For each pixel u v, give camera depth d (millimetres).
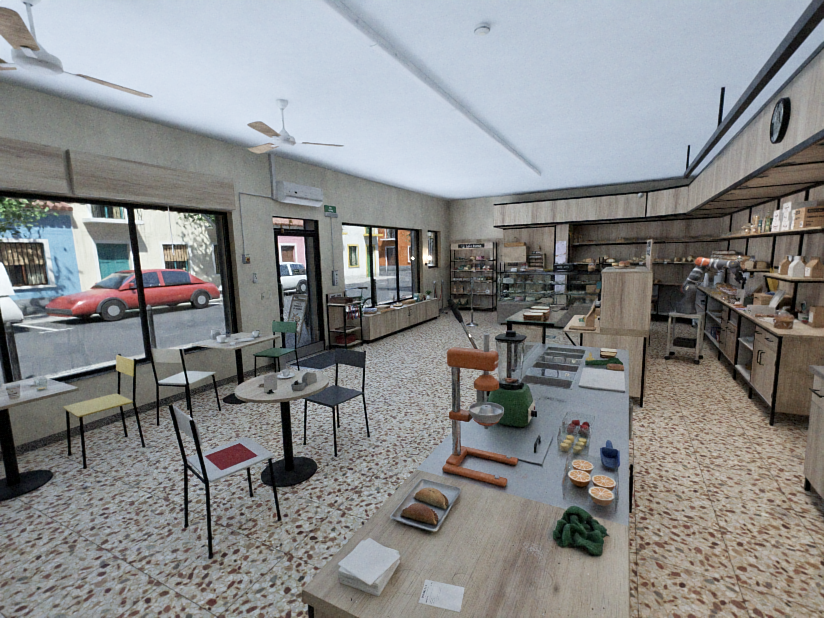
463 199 11719
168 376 4835
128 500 2944
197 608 2027
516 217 10242
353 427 4049
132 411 4505
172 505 2865
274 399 2809
